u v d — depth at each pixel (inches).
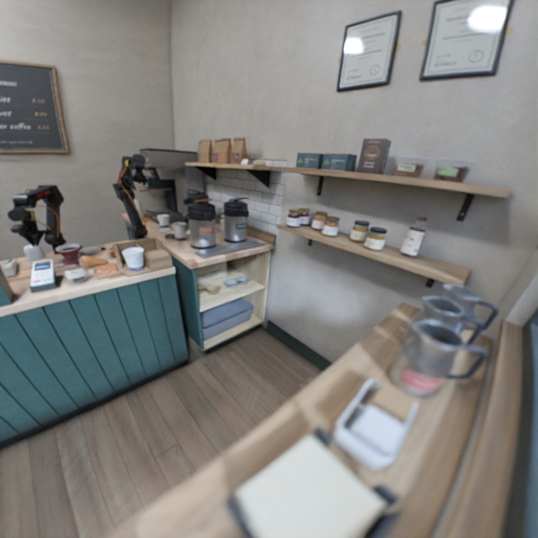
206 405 51.17
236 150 55.47
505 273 29.39
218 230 72.74
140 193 89.04
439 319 18.19
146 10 62.24
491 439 11.53
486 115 25.76
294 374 61.52
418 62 28.73
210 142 62.75
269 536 7.75
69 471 35.07
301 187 50.97
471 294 22.00
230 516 9.39
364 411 13.50
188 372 59.49
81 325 37.89
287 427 13.90
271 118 51.07
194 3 57.10
